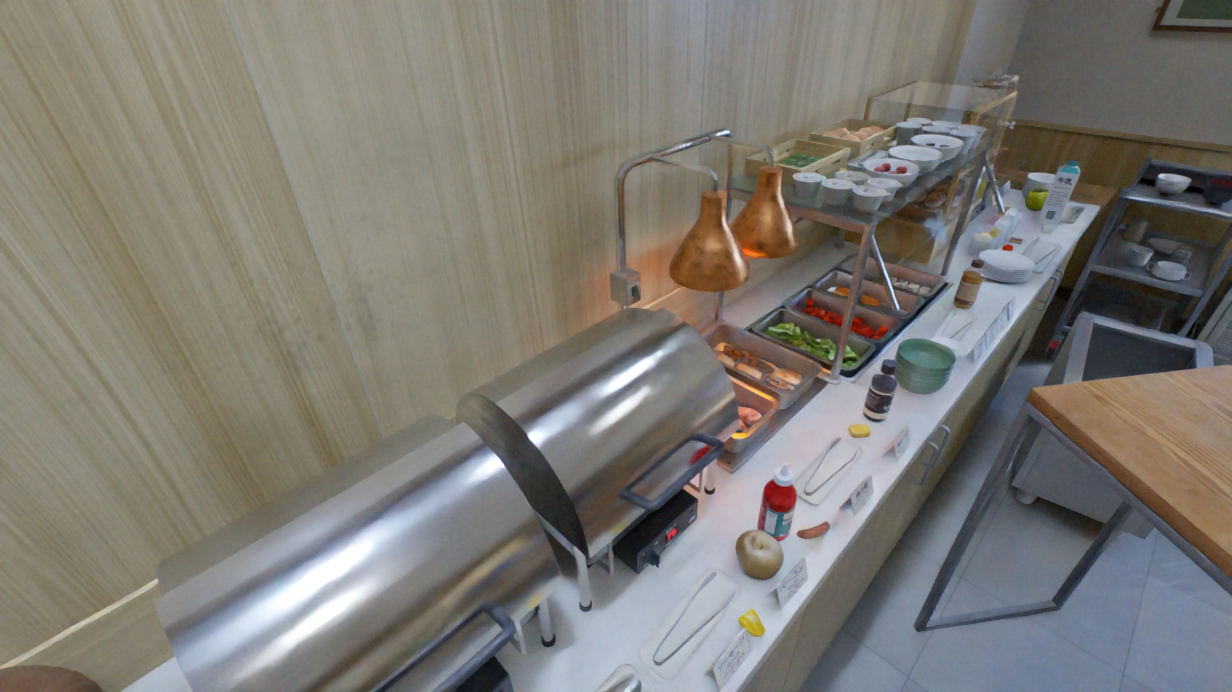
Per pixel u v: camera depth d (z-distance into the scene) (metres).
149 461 0.811
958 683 1.653
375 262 0.940
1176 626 1.773
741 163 1.608
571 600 0.993
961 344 1.506
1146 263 2.701
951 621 1.780
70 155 0.635
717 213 1.077
